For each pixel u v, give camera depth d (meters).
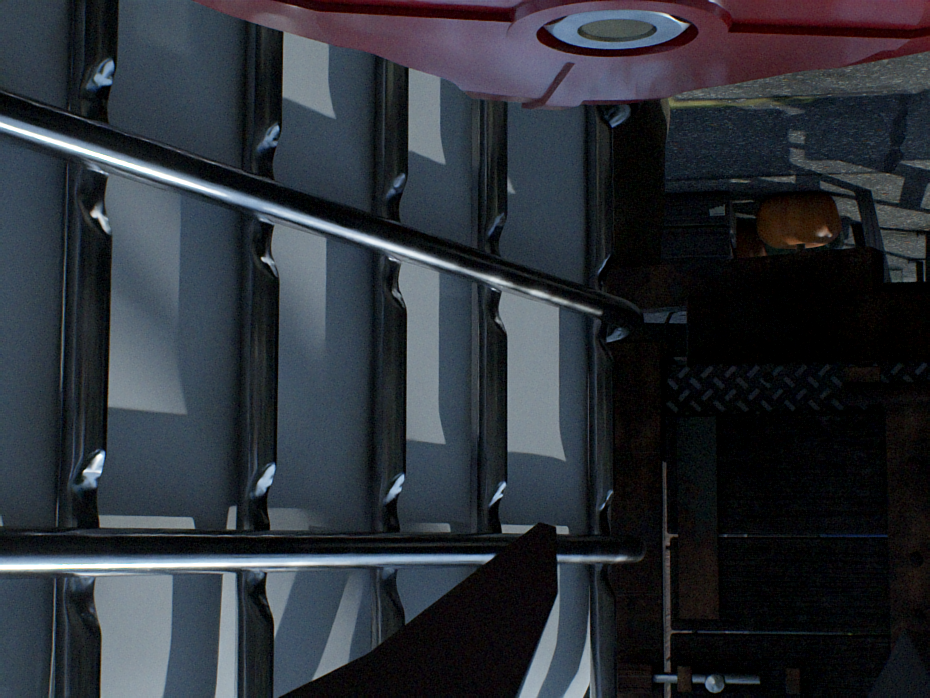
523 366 1.415
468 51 0.183
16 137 0.838
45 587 0.884
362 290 1.187
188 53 1.018
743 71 0.190
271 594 1.085
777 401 1.926
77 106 0.909
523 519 1.401
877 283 2.273
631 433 1.928
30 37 0.894
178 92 1.008
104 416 0.895
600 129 1.547
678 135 4.042
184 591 0.989
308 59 1.139
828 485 1.880
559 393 1.478
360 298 1.184
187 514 0.995
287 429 1.094
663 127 3.387
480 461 1.320
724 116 3.861
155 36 0.990
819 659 1.861
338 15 0.168
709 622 1.887
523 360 1.416
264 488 1.040
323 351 1.137
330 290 1.149
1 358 0.863
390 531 1.159
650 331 3.044
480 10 0.168
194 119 1.021
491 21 0.169
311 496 1.121
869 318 2.247
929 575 1.844
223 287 1.039
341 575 1.158
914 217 5.051
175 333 0.994
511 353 1.396
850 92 3.653
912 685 0.142
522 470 1.404
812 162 4.325
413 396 1.245
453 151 1.321
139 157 0.916
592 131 1.548
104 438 0.895
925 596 1.842
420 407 1.253
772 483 1.891
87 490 0.896
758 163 4.338
